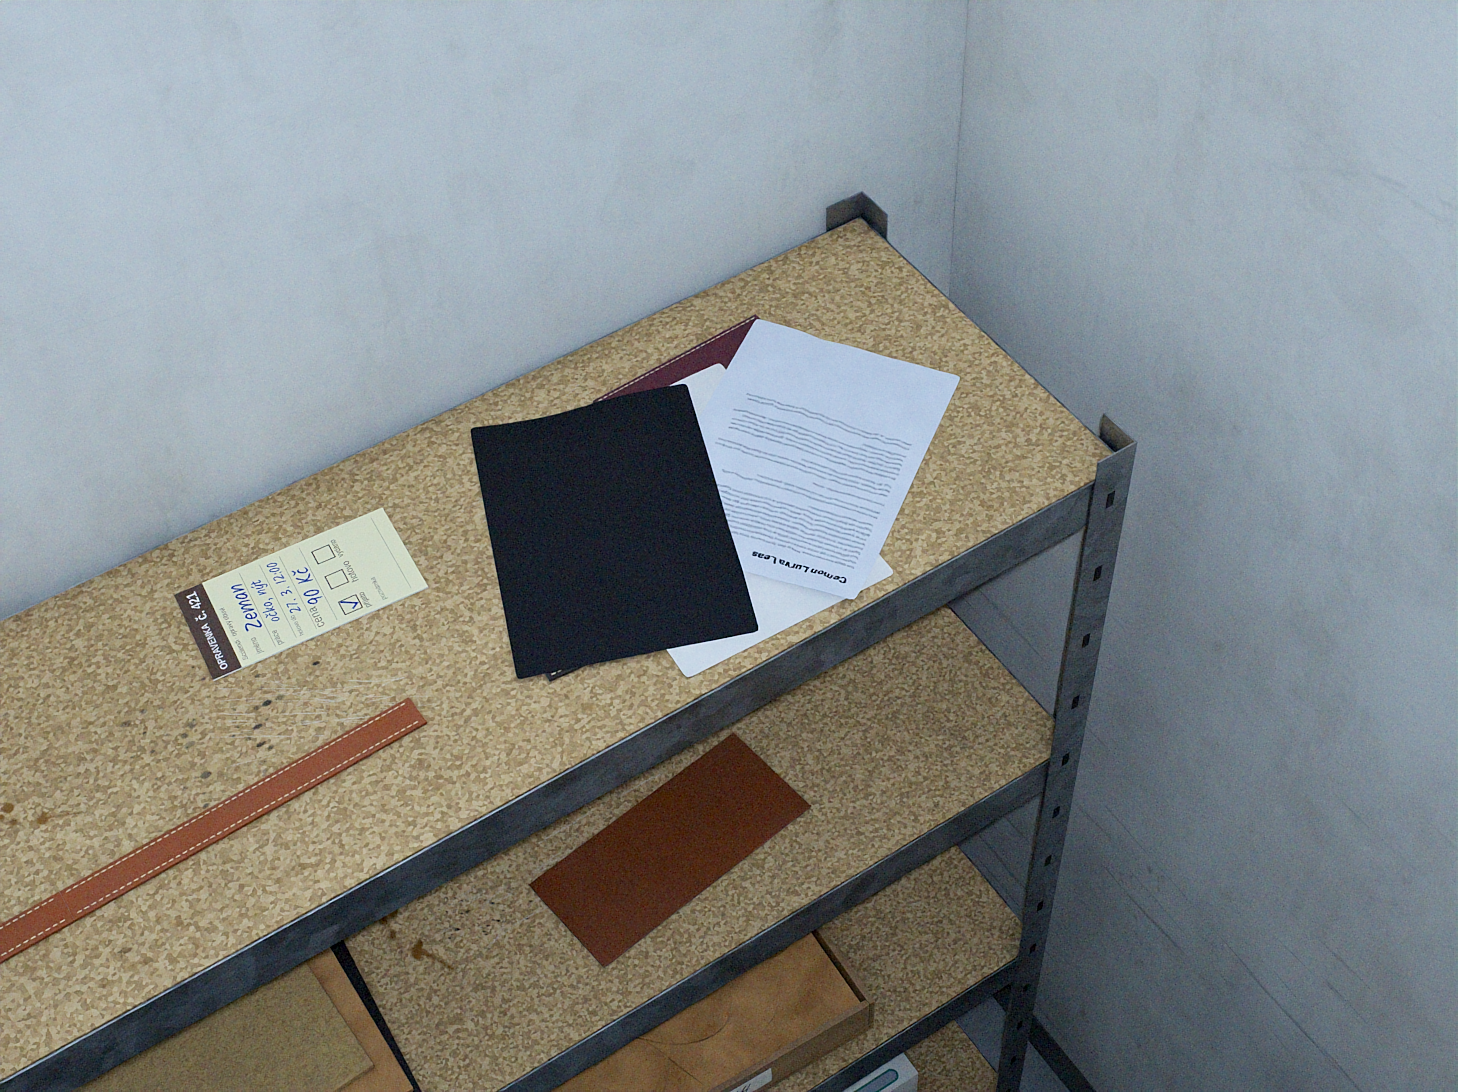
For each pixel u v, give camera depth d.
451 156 1.160
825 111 1.317
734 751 1.480
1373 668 1.261
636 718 1.119
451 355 1.270
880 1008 1.684
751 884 1.407
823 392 1.274
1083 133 1.274
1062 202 1.332
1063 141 1.299
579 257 1.277
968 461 1.237
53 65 0.978
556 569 1.193
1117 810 1.682
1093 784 1.701
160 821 1.088
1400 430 1.132
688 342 1.318
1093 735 1.658
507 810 1.089
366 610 1.178
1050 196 1.342
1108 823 1.710
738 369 1.290
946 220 1.470
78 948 1.038
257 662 1.157
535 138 1.188
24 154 1.001
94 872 1.065
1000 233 1.422
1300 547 1.271
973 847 2.016
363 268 1.179
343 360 1.219
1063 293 1.384
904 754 1.474
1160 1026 1.808
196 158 1.061
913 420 1.261
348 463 1.260
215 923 1.044
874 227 1.389
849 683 1.519
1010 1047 1.852
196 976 1.025
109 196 1.046
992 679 1.516
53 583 1.205
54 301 1.070
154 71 1.012
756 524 1.206
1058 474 1.226
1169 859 1.638
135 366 1.131
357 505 1.235
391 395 1.263
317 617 1.176
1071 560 1.552
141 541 1.224
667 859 1.421
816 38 1.267
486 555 1.204
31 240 1.037
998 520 1.204
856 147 1.359
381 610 1.179
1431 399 1.097
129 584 1.201
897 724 1.492
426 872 1.084
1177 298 1.266
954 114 1.395
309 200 1.123
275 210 1.114
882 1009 1.684
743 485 1.229
